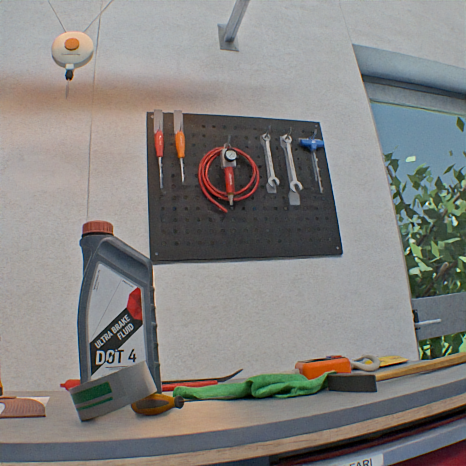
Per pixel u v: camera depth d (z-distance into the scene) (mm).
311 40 1728
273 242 1367
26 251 1167
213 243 1328
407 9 2020
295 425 467
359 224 1492
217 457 435
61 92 1352
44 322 1121
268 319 1297
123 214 1281
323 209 1455
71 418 556
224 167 1342
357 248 1459
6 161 1231
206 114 1452
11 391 984
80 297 762
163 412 566
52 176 1257
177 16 1583
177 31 1557
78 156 1300
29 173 1240
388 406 503
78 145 1311
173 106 1445
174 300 1241
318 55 1708
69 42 1071
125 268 788
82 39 1093
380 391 574
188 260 1290
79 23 1459
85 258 798
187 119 1427
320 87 1650
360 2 1920
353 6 1892
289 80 1618
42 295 1143
